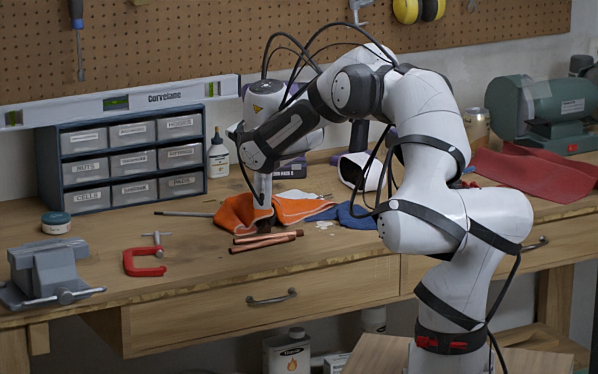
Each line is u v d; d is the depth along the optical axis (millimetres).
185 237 3192
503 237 2458
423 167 2478
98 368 3683
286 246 3142
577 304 4368
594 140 3739
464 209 2437
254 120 3055
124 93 3292
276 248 3132
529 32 3924
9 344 2906
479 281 2479
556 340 4087
